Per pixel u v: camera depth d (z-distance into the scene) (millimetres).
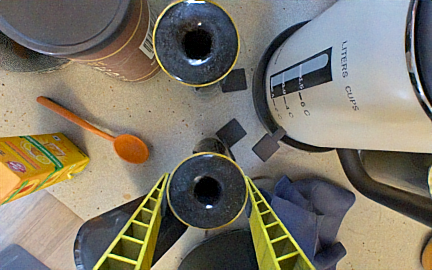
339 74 134
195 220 131
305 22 271
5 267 1037
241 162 304
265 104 278
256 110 290
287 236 105
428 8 83
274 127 286
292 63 194
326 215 317
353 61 121
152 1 273
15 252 1122
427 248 334
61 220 1176
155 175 295
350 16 127
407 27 90
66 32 142
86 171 285
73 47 142
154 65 250
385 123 120
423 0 85
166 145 292
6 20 138
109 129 283
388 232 338
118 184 291
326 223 318
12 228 1156
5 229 1153
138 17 169
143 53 208
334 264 329
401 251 344
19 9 138
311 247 265
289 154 310
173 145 293
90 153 284
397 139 125
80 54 146
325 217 318
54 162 226
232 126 295
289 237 105
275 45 274
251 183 150
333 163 318
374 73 110
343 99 138
